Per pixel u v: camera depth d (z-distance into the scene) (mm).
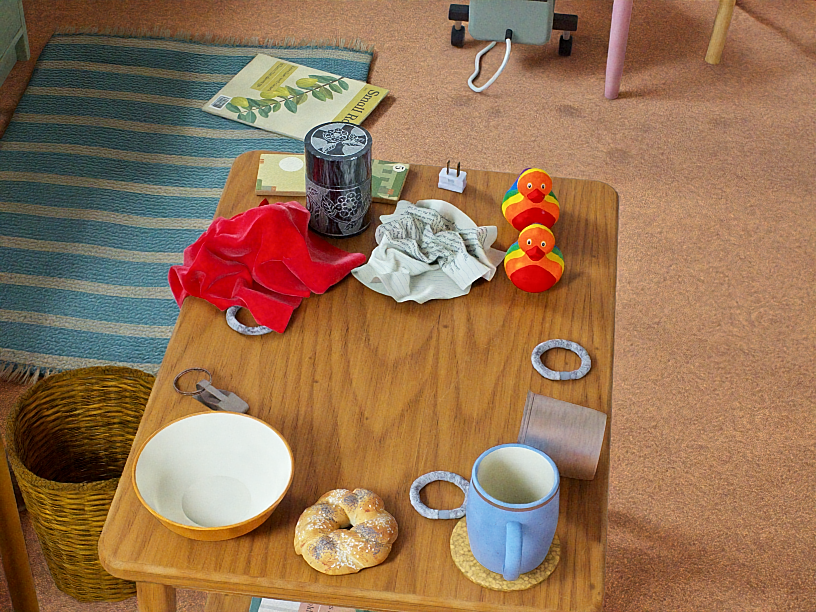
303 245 1630
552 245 1624
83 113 2792
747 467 2184
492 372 1567
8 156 2686
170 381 1547
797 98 2891
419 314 1631
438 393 1542
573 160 2728
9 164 2668
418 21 3069
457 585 1363
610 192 1797
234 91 2840
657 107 2859
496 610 1347
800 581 2033
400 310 1635
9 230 2534
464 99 2865
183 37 2981
